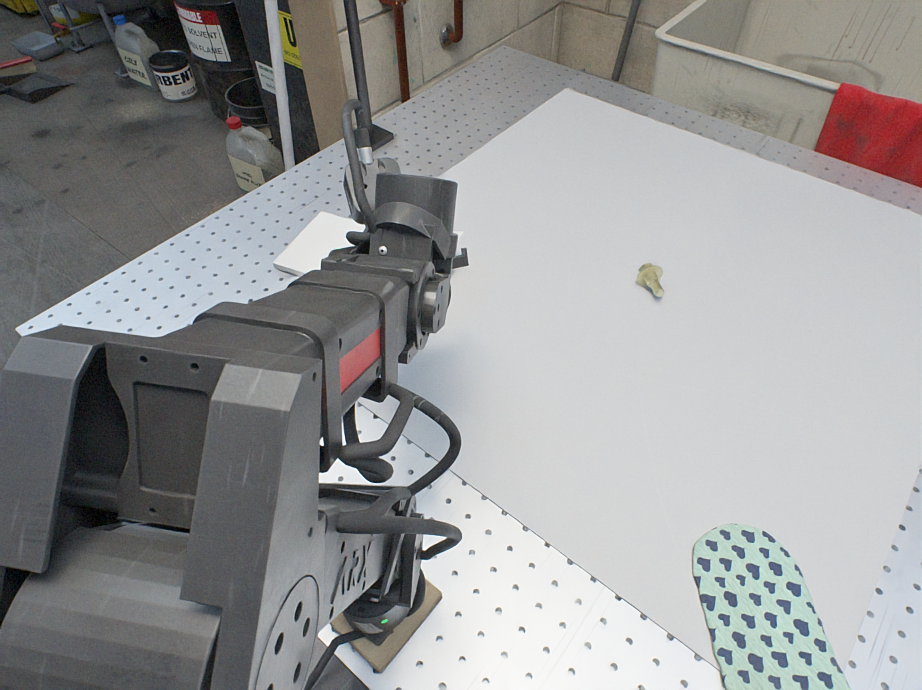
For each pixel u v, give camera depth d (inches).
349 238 17.11
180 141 96.03
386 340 12.09
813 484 23.07
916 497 22.80
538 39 69.90
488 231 32.98
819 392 25.84
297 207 34.69
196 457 7.07
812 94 38.30
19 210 84.83
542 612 20.25
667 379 26.36
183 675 5.99
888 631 19.78
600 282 30.32
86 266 77.16
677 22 43.31
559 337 27.99
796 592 20.25
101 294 30.25
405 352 14.41
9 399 6.46
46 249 79.38
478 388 26.14
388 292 11.97
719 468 23.55
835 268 30.82
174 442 7.06
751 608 19.94
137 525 7.59
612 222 33.38
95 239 80.60
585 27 70.71
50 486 6.34
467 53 60.78
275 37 45.14
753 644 19.24
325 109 53.11
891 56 49.94
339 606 11.45
